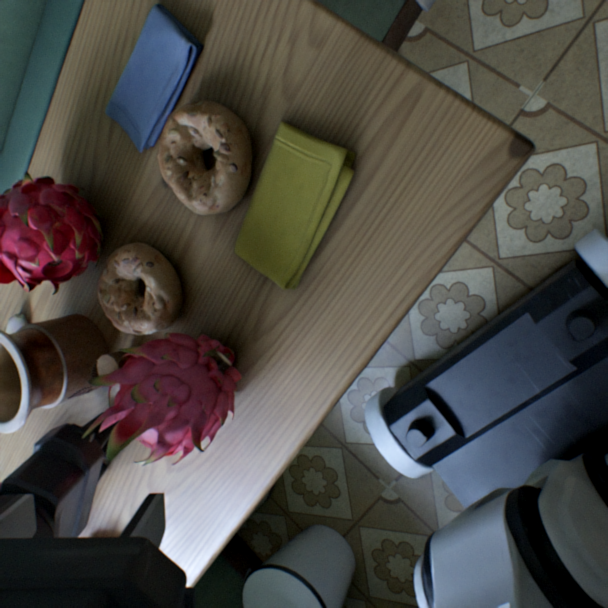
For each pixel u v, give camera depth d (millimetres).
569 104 984
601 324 829
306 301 407
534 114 1015
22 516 245
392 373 1239
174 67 419
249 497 465
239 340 443
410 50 1106
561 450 927
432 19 1076
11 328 563
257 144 405
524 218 1052
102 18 459
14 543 189
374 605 1364
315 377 414
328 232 389
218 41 407
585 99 971
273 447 444
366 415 1110
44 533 389
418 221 356
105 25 459
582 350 848
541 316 873
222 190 396
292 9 374
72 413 565
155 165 457
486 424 961
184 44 403
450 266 1136
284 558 1236
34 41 506
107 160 483
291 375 424
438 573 541
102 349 516
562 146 1001
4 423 461
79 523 469
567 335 855
